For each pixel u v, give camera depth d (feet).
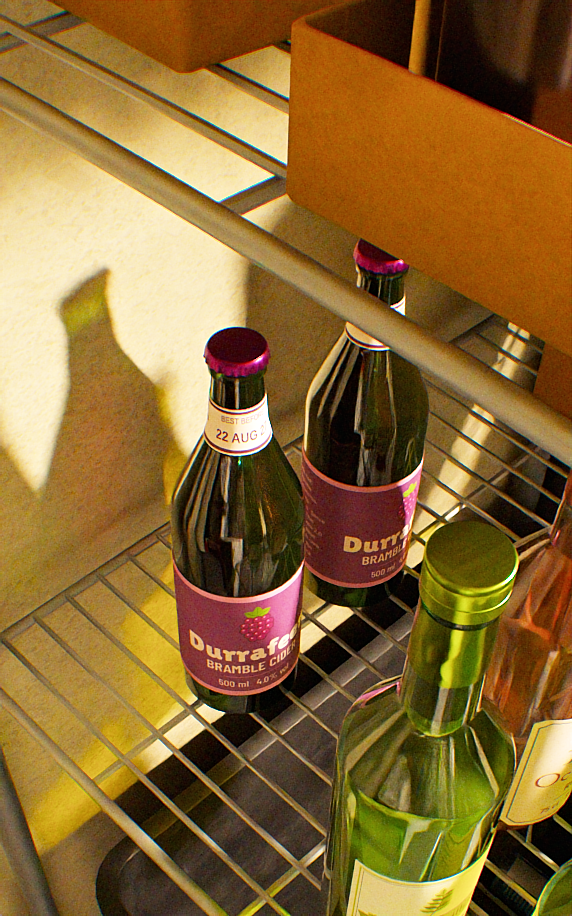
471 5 0.707
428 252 0.817
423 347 0.790
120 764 2.210
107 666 2.895
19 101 0.981
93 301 2.088
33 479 2.266
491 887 4.791
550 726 1.792
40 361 2.082
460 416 3.531
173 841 3.208
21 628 2.382
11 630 2.371
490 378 0.770
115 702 3.032
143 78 1.842
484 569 1.220
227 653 2.104
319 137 0.822
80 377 2.188
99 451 2.367
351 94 0.775
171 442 2.532
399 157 0.781
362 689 3.580
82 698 2.897
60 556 2.482
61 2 1.078
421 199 0.791
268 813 3.590
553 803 2.023
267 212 2.292
